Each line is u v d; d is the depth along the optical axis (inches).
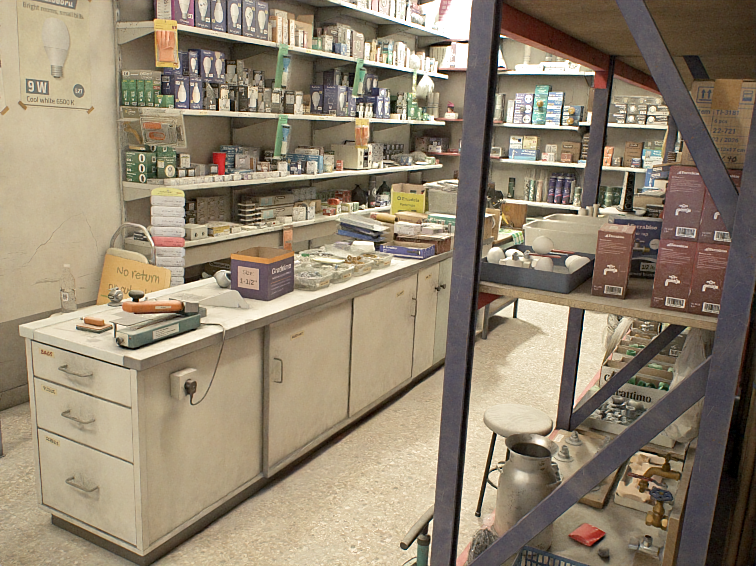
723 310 51.01
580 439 104.05
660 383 118.95
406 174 290.47
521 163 280.69
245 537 105.38
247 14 170.41
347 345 134.73
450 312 61.87
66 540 102.56
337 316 129.70
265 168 190.76
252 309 113.07
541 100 262.81
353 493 119.19
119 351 90.73
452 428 63.91
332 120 209.16
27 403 148.46
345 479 123.67
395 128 275.85
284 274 122.22
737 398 170.85
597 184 99.40
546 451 78.09
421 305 161.81
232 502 112.56
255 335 109.65
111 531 97.25
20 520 106.90
